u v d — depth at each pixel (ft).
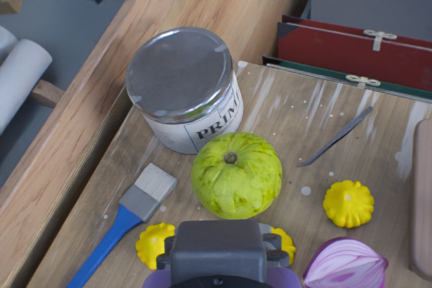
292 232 1.662
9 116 2.053
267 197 1.552
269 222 1.699
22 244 1.868
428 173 1.506
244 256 0.481
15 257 1.852
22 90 2.076
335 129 1.819
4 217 1.738
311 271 1.431
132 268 1.734
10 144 2.164
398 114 1.788
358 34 3.098
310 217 1.673
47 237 1.997
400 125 1.765
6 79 2.036
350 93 1.881
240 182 1.516
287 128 1.870
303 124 1.862
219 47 1.725
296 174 1.765
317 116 1.865
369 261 1.431
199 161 1.619
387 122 1.783
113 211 1.869
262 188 1.523
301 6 4.508
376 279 1.373
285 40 3.316
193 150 1.864
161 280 0.574
